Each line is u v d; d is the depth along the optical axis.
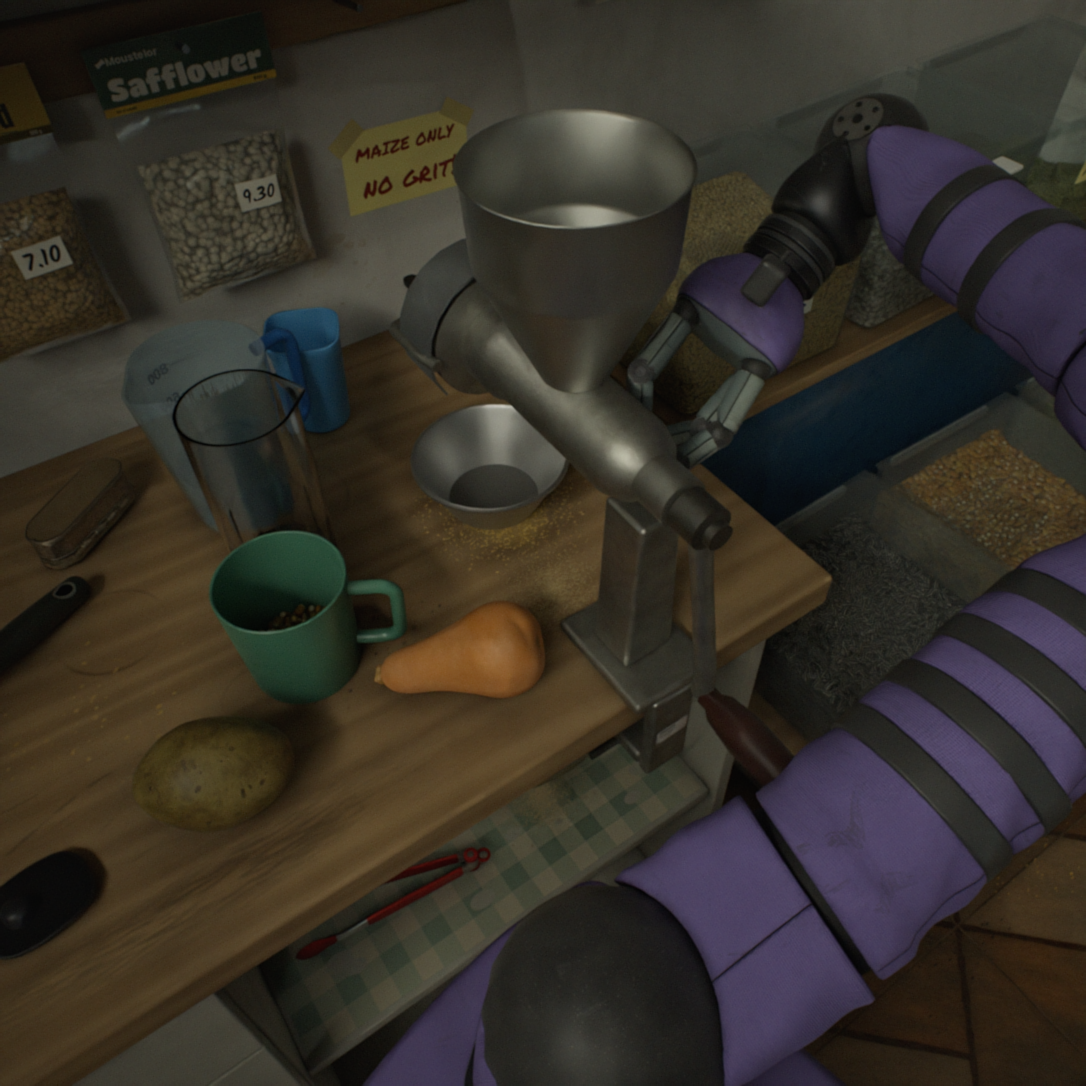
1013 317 0.522
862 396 1.108
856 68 1.167
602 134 0.533
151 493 0.815
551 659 0.698
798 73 1.113
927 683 0.416
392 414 0.884
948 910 0.404
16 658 0.683
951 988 1.371
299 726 0.661
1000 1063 1.308
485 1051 0.413
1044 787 0.395
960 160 0.566
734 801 0.435
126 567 0.759
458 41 0.841
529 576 0.752
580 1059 0.379
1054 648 0.402
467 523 0.783
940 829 0.390
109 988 0.547
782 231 0.616
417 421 0.877
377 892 1.005
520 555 0.766
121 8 0.664
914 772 0.397
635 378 0.623
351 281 0.929
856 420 1.138
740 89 1.075
